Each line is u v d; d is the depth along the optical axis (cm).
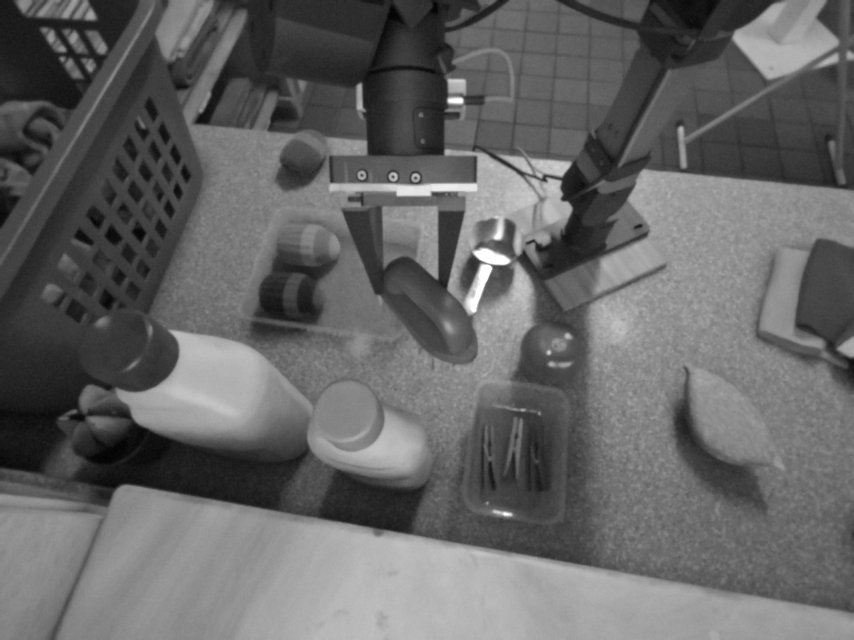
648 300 67.6
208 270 71.7
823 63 215.4
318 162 77.4
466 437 60.0
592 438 59.5
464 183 31.8
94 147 52.2
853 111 204.4
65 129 47.6
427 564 33.2
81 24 65.8
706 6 37.1
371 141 32.7
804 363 63.0
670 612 31.6
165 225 69.3
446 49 30.9
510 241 71.3
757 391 61.5
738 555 53.5
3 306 43.8
